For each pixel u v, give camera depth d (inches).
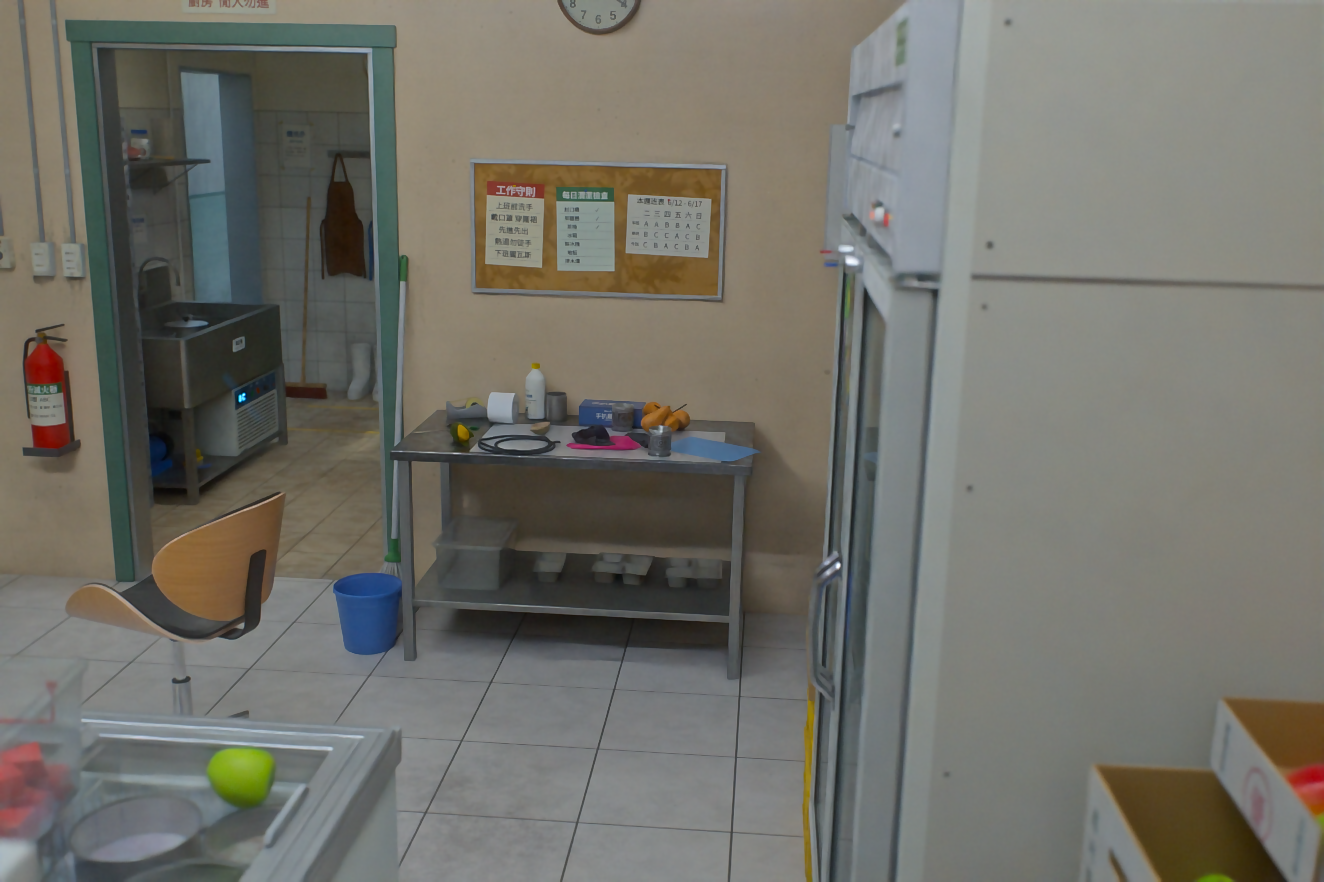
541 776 144.82
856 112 103.81
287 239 332.25
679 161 179.48
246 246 328.74
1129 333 61.44
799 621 191.38
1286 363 61.17
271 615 189.12
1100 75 58.80
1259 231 59.84
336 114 323.60
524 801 139.48
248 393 265.47
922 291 61.96
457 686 167.05
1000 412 62.86
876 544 65.19
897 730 67.45
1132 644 65.11
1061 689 65.99
